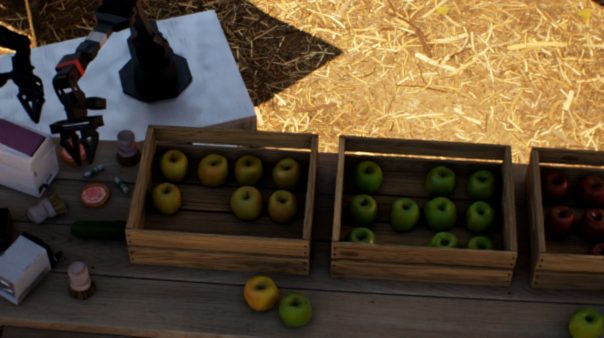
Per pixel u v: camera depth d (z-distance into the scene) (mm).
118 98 3373
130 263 2775
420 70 4228
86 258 2784
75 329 2677
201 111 3339
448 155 2893
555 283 2709
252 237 2667
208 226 2837
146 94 3371
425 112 4088
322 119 4062
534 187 2773
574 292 2724
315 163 2817
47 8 4451
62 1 4478
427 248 2648
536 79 4204
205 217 2855
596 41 4345
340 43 4320
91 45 2916
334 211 2719
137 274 2754
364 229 2747
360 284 2740
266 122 4051
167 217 2854
